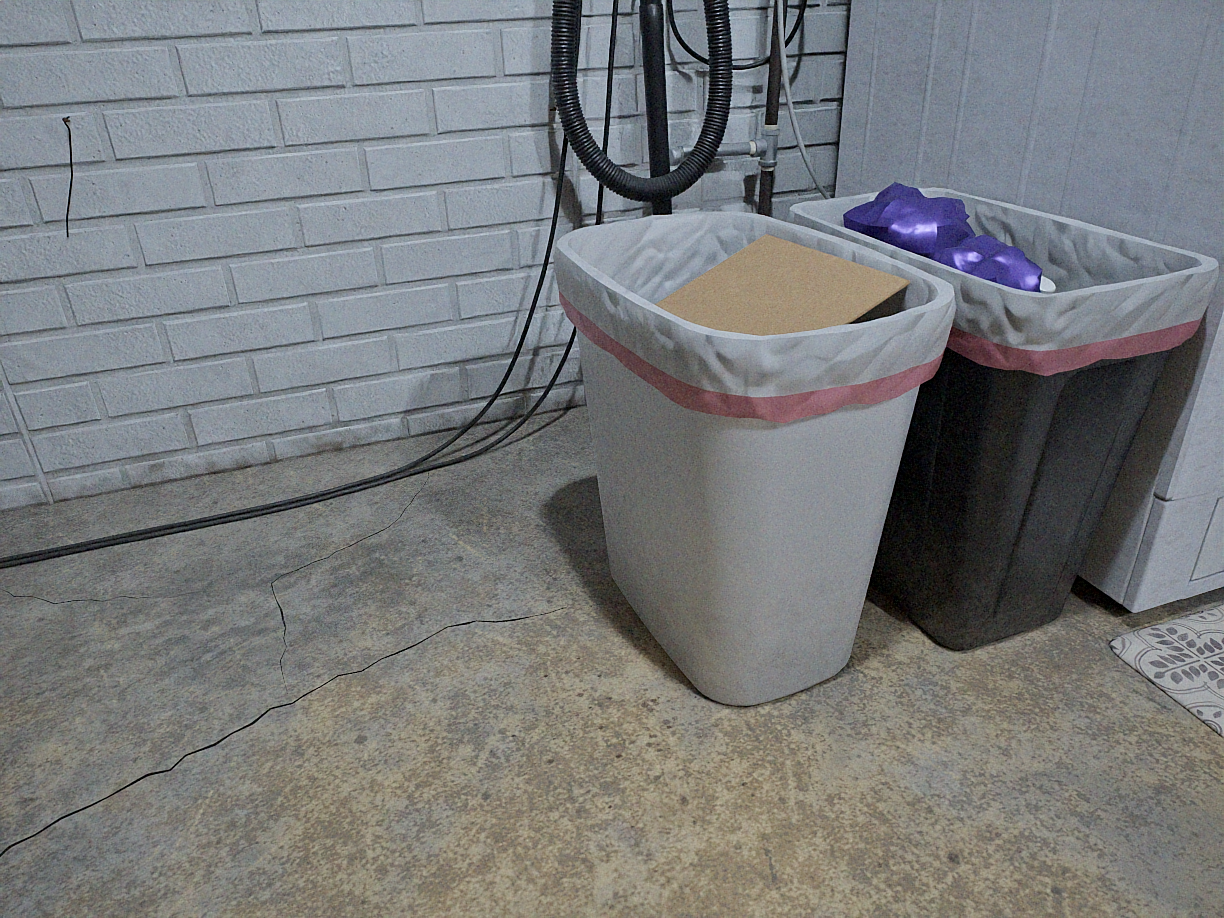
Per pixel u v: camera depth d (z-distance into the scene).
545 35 1.361
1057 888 0.765
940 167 1.206
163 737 0.959
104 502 1.417
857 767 0.890
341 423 1.527
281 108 1.282
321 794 0.883
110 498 1.428
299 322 1.423
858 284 0.878
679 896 0.771
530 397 1.630
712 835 0.825
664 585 0.974
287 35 1.248
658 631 1.039
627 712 0.968
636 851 0.812
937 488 0.967
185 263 1.332
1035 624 1.054
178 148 1.259
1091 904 0.751
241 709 0.993
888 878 0.779
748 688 0.944
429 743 0.938
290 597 1.175
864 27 1.301
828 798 0.857
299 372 1.458
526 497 1.385
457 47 1.327
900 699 0.971
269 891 0.789
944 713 0.950
